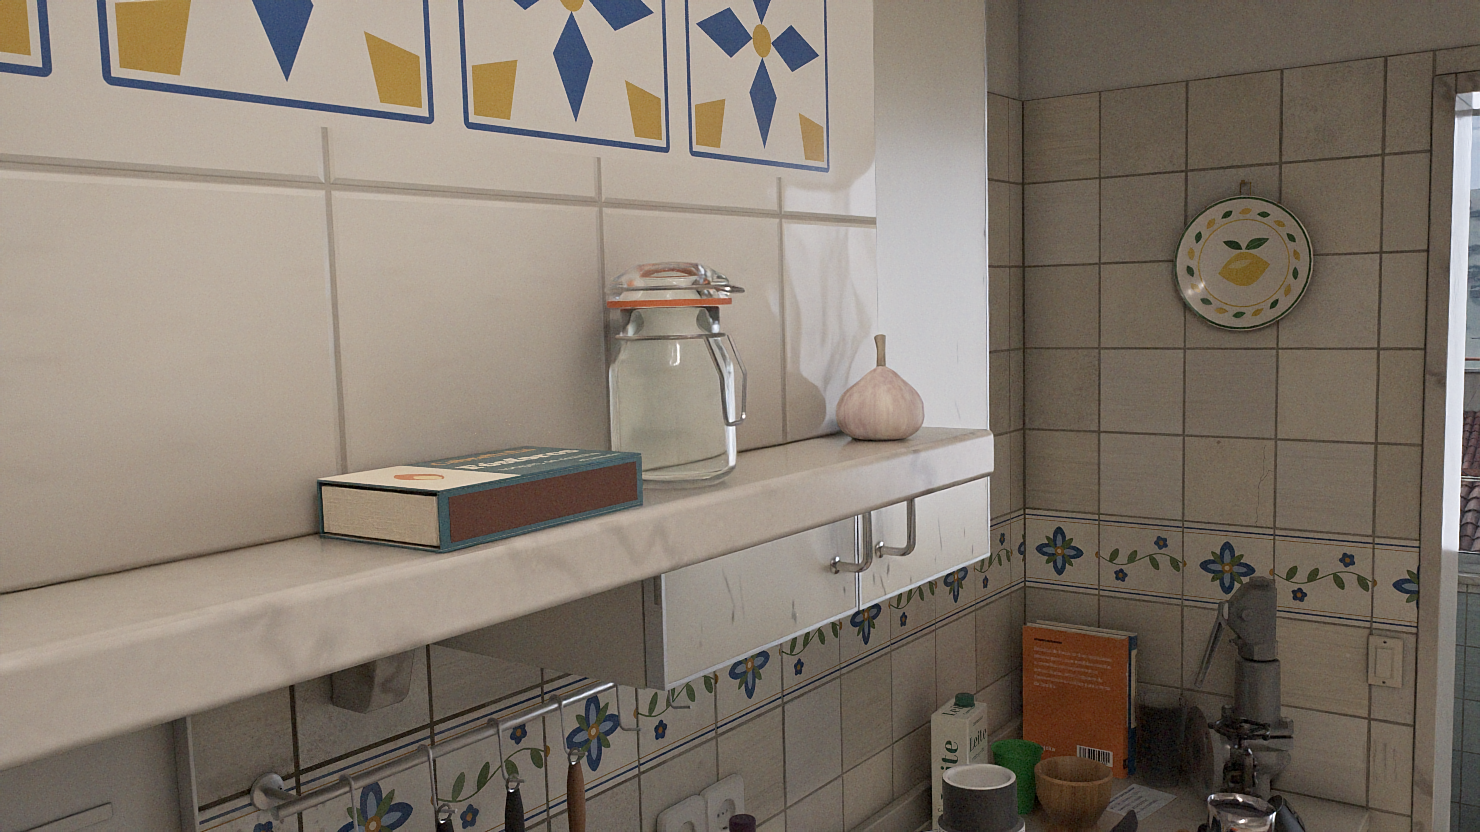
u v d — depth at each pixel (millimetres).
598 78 582
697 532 535
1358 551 2009
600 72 583
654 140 616
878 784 1936
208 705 356
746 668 1639
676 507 524
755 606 1067
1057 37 2226
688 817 1531
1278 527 2079
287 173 454
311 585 386
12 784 878
